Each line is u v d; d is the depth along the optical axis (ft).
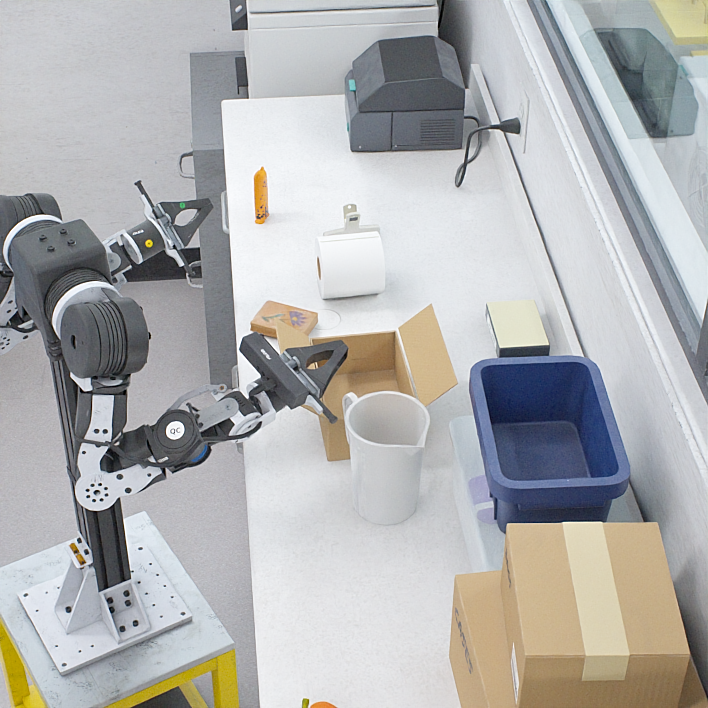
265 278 8.375
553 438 6.663
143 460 6.502
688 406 6.016
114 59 11.806
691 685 5.464
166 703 8.544
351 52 10.259
